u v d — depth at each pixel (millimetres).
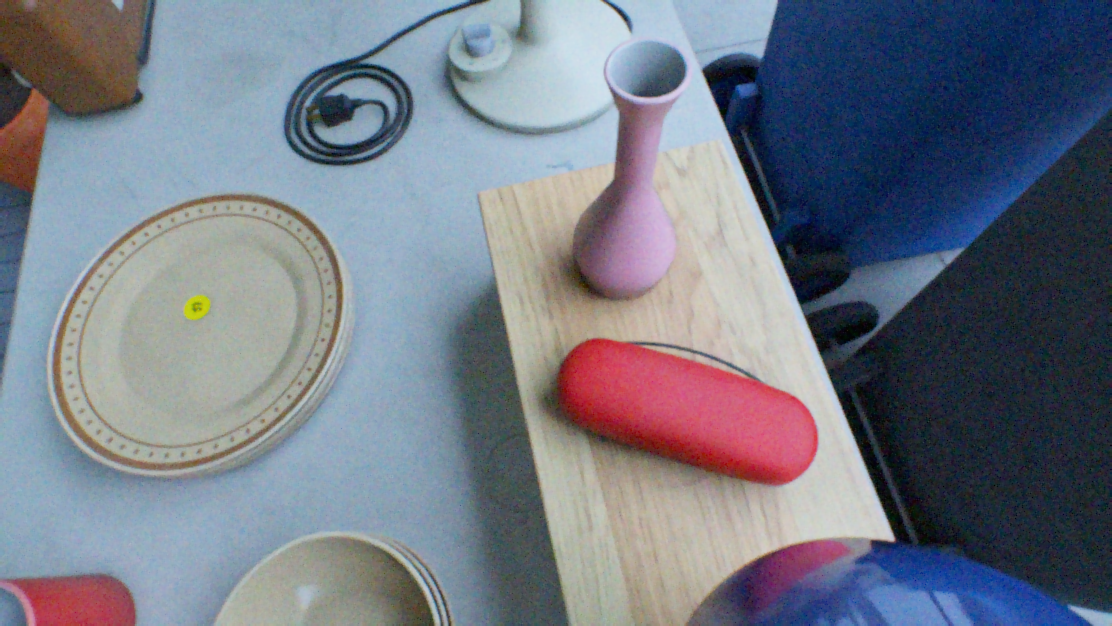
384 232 575
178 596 454
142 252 536
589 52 617
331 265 516
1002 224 707
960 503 908
